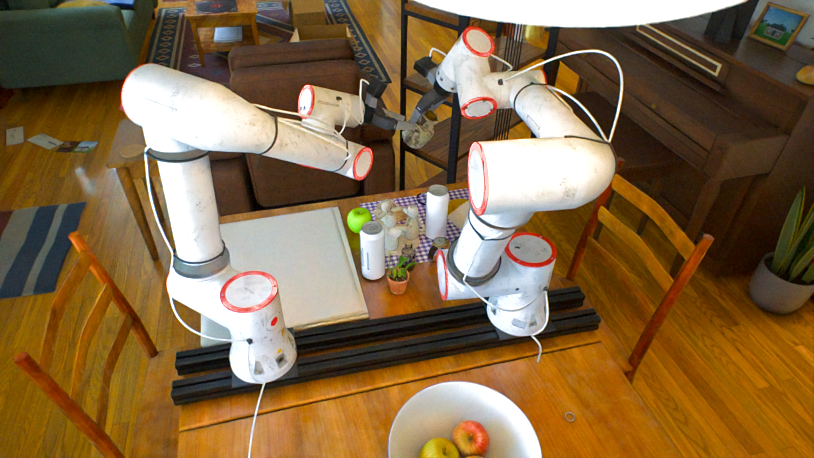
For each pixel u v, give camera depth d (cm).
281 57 204.4
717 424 199.0
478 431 105.4
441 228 159.8
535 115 102.9
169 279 110.8
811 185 228.9
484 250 100.9
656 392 209.2
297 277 146.8
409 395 121.4
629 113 256.1
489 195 80.2
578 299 139.9
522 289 121.0
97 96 407.6
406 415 109.2
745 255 248.8
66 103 398.1
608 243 277.7
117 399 206.0
